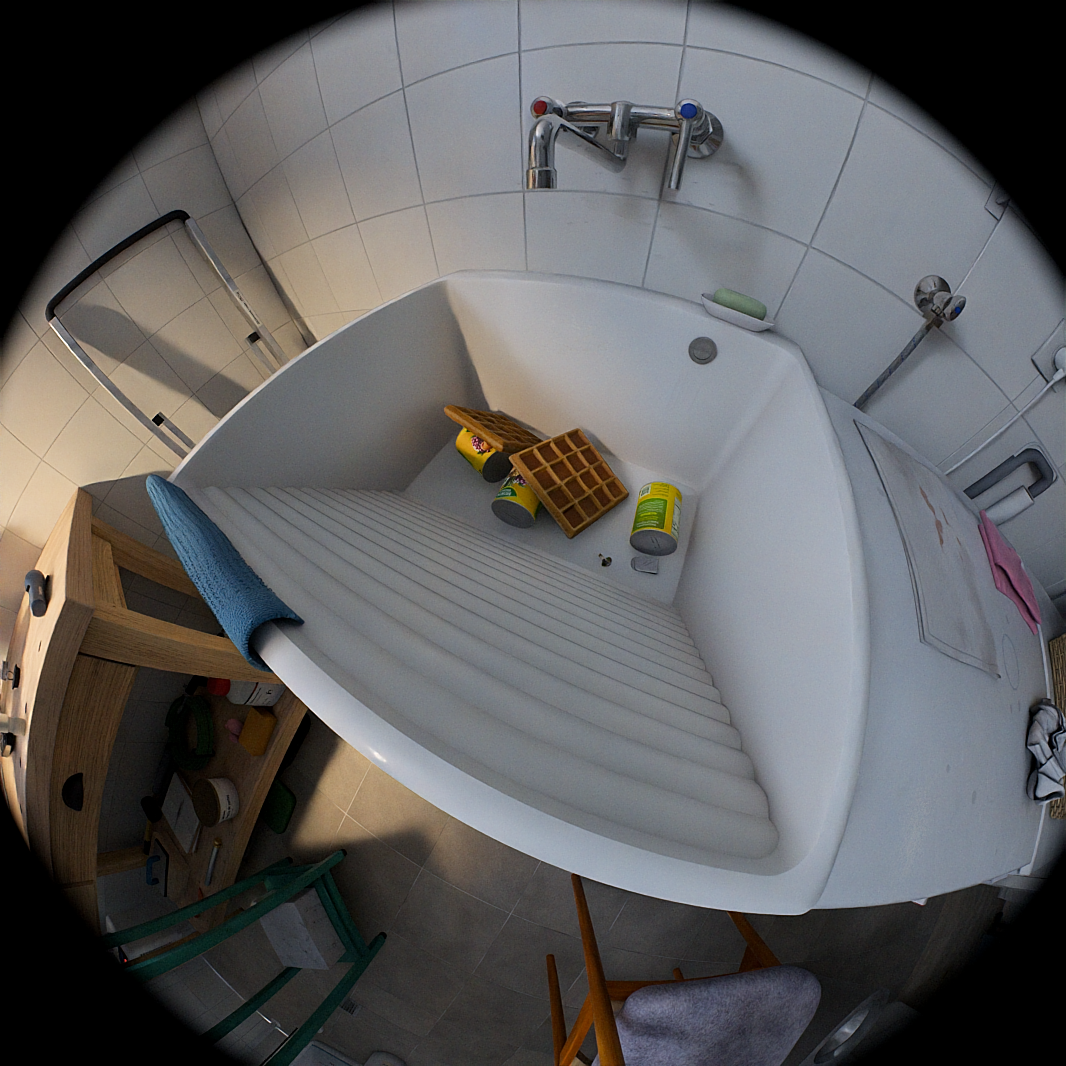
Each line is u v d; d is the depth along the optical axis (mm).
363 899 534
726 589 264
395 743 84
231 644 425
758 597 200
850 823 81
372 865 599
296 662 94
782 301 235
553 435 558
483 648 156
